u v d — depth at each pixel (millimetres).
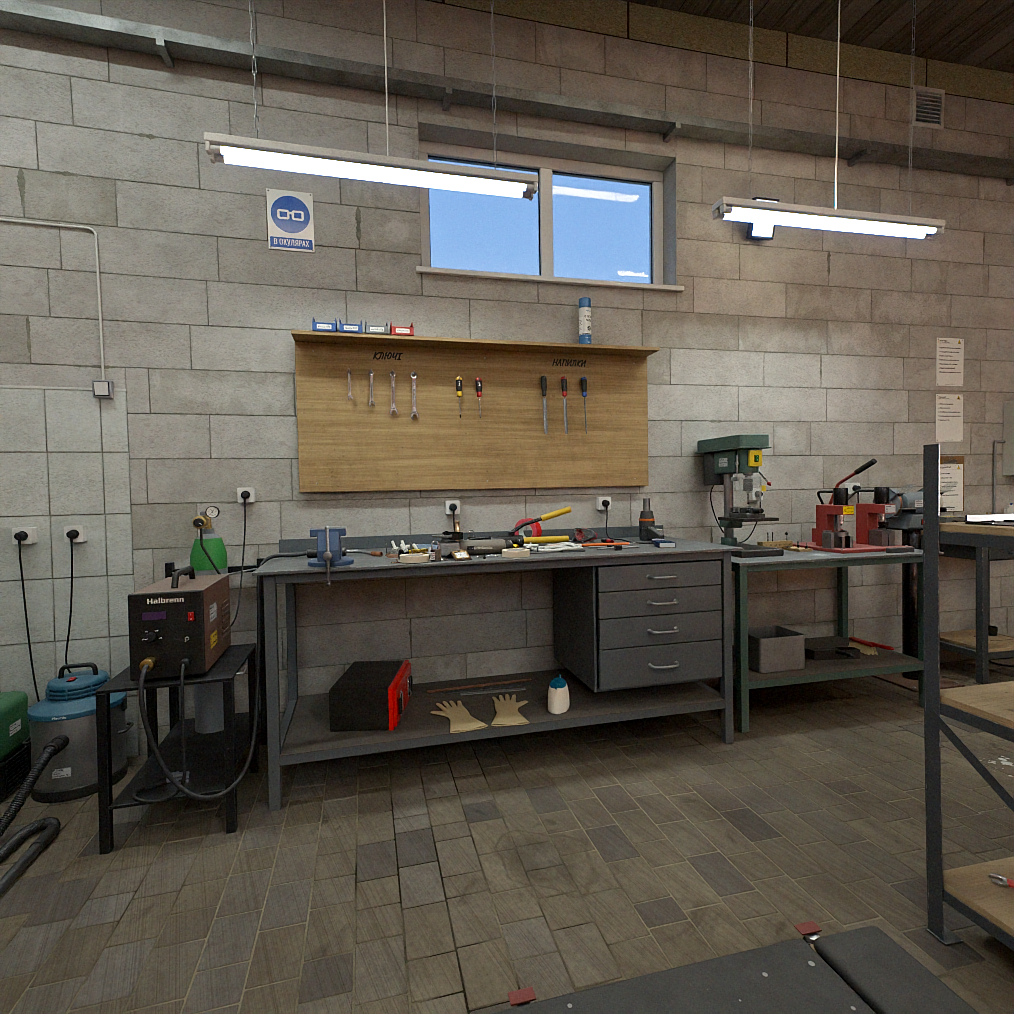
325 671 2789
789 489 3420
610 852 1843
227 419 2656
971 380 3730
